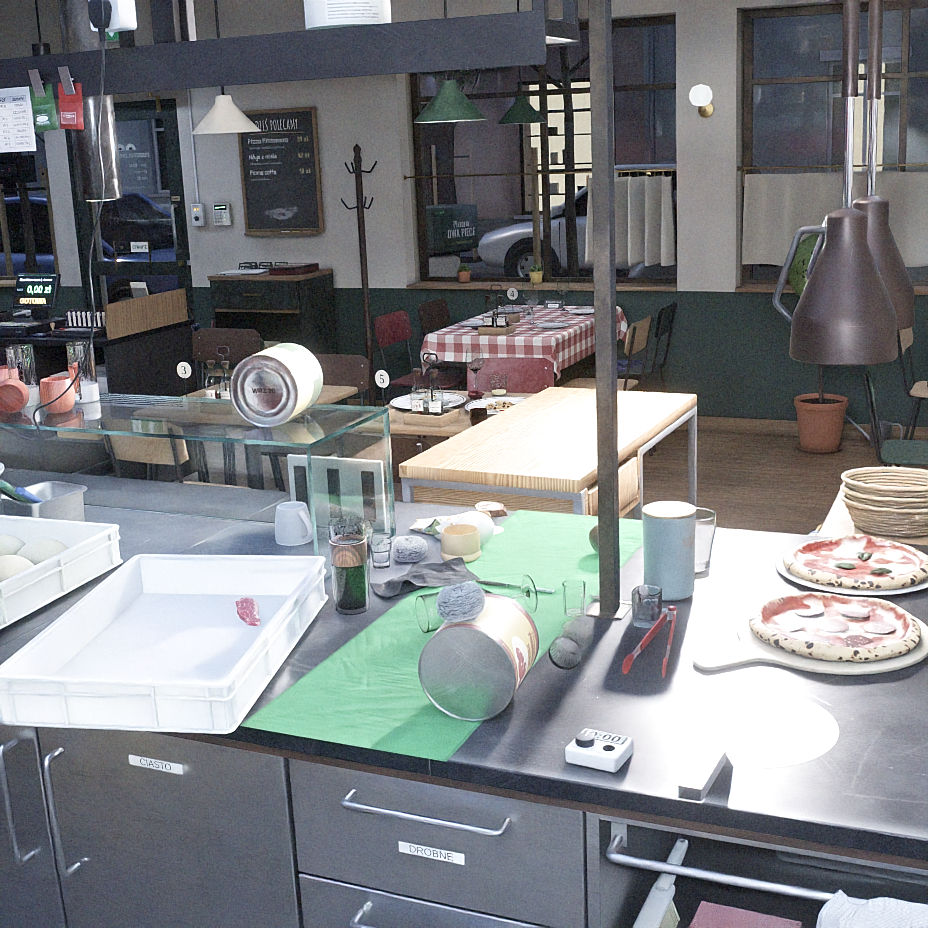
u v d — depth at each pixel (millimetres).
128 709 1951
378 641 2277
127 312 6194
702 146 7255
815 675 2059
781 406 7445
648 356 7696
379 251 8249
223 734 1991
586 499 3101
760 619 2232
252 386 2654
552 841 1828
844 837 1612
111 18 2303
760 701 1973
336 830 1986
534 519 2956
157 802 2129
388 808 1934
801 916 2014
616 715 1951
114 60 2375
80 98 2427
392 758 1869
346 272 8385
